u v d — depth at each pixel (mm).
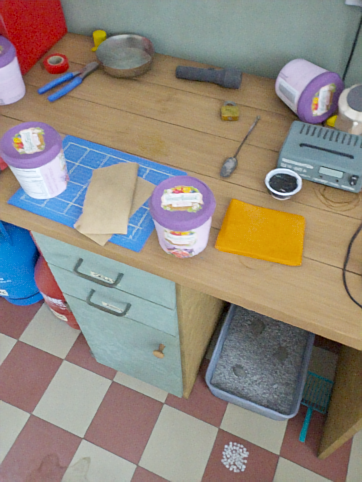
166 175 926
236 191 900
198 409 1508
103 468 1415
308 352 1501
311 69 955
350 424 1117
